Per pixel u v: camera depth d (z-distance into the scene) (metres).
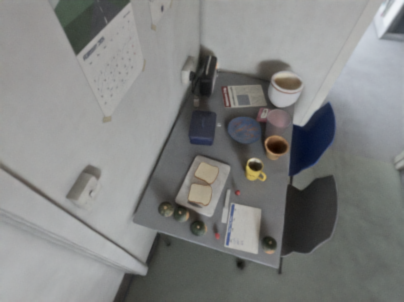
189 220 1.107
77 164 0.651
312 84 1.616
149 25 0.858
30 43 0.433
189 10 1.239
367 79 2.707
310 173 2.046
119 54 0.717
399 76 2.729
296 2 1.243
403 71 2.777
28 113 0.464
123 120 0.844
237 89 1.584
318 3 1.217
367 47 3.051
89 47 0.584
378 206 1.872
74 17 0.515
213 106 1.508
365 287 1.566
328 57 1.431
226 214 1.117
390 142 2.213
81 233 0.727
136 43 0.798
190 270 1.642
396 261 1.650
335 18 1.249
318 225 1.148
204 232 1.039
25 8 0.408
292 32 1.375
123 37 0.716
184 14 1.181
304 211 1.335
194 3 1.290
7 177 0.438
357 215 1.835
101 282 1.166
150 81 0.985
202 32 1.545
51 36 0.472
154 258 1.689
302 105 1.789
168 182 1.217
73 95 0.573
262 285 1.584
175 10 1.057
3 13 0.376
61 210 0.610
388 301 1.520
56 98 0.524
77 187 0.648
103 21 0.610
